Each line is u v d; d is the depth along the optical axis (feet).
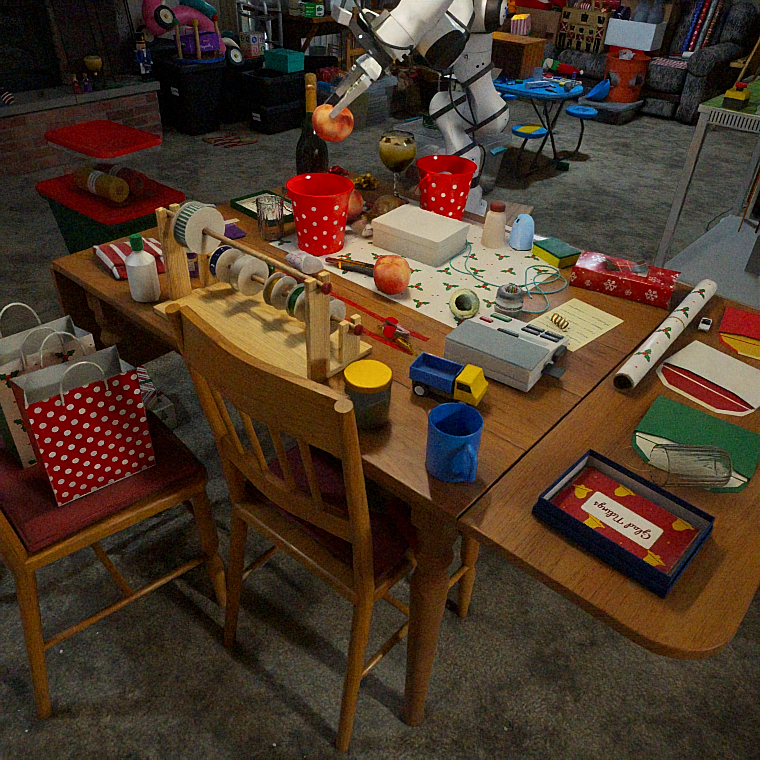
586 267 4.977
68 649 5.164
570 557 2.961
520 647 5.330
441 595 3.876
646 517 3.124
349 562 4.056
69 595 5.556
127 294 4.705
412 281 5.032
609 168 15.262
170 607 5.500
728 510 3.236
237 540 4.671
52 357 4.337
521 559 2.947
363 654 4.186
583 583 2.851
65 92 13.795
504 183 14.157
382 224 5.342
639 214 13.022
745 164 15.905
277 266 3.711
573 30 19.600
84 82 13.726
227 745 4.630
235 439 3.852
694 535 3.047
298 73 16.103
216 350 3.268
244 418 3.508
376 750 4.643
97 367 3.943
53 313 9.181
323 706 4.881
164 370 8.194
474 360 4.032
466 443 3.135
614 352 4.340
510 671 5.158
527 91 13.937
